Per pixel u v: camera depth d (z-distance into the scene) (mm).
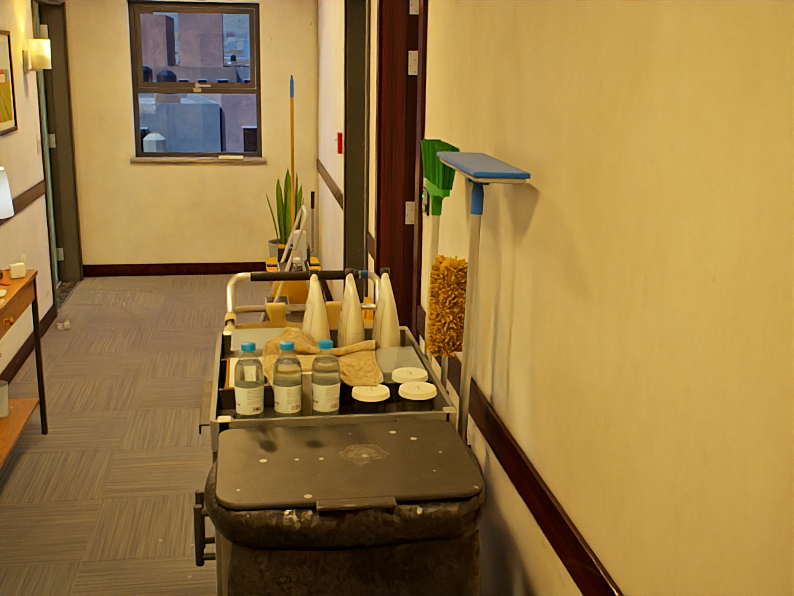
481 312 2425
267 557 1669
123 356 5689
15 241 5442
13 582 3268
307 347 2414
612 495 1569
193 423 4686
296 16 7413
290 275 2966
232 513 1643
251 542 1647
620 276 1515
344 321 2502
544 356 1915
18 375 5329
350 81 5401
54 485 3997
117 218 7583
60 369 5440
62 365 5509
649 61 1389
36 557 3431
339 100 5904
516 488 2088
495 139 2252
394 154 4144
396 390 2269
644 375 1431
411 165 4179
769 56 1072
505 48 2149
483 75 2351
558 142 1800
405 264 4287
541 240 1917
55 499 3874
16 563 3388
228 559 2065
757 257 1107
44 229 6230
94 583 3270
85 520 3706
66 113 7175
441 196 2387
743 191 1135
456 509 1688
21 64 5687
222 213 7701
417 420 2052
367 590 1747
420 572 1758
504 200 2185
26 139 5773
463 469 1788
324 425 1987
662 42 1345
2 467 4160
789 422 1049
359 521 1667
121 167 7490
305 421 2013
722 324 1192
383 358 2478
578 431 1726
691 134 1264
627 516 1508
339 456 1836
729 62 1161
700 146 1239
